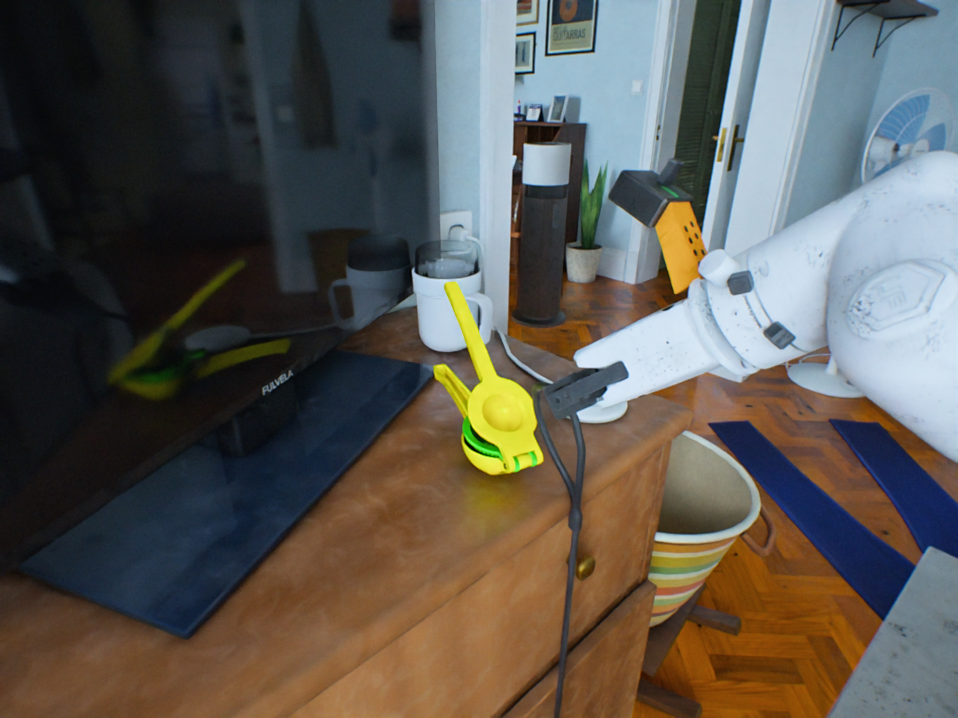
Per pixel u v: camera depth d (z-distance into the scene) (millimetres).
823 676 1202
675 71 3338
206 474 551
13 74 315
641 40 3313
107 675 370
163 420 448
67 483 379
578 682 715
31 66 323
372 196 705
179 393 459
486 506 524
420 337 903
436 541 483
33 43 322
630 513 707
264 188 519
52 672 372
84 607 420
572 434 638
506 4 992
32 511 359
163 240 424
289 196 554
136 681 366
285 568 455
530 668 650
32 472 356
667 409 689
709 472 1202
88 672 372
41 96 330
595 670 743
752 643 1276
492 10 966
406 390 712
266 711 353
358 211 679
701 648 1265
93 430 392
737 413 2221
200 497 519
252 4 473
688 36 3316
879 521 1646
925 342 212
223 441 571
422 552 471
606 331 3022
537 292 3036
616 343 383
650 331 364
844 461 1922
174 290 440
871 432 2083
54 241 349
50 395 360
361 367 774
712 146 4087
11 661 379
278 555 468
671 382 370
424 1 762
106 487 409
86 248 368
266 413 596
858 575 1452
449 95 990
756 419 2178
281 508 505
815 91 2076
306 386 723
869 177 2665
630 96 3465
